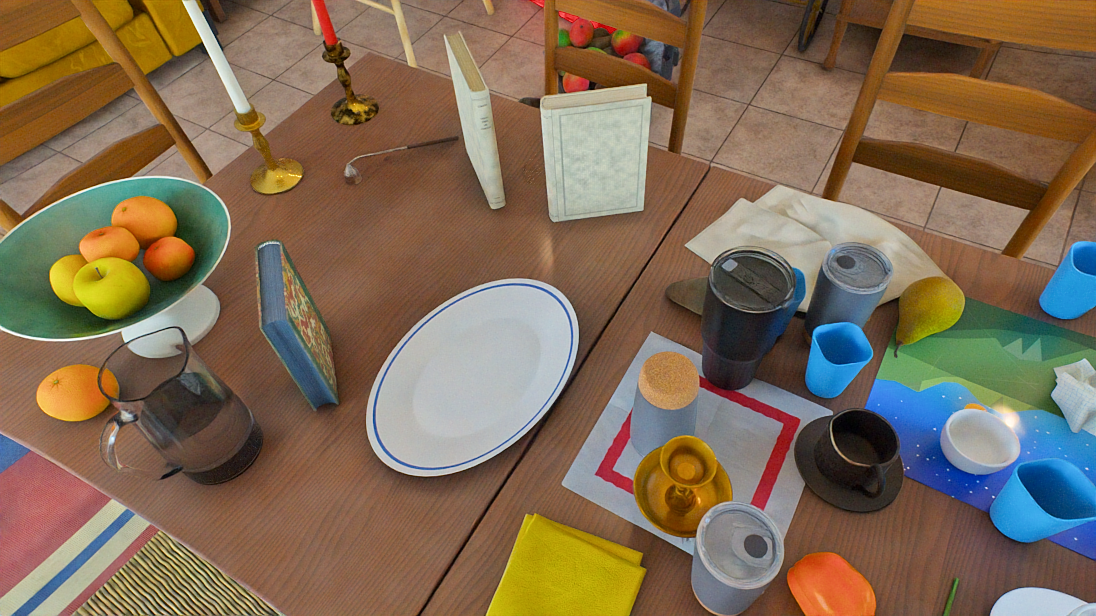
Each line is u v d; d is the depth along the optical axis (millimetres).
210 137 2602
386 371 1003
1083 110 1206
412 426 963
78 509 1736
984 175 1338
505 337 1050
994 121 1272
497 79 2747
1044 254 2076
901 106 2517
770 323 837
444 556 861
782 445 928
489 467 929
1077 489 798
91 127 2658
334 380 1012
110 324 936
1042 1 1142
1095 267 1008
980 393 962
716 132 2488
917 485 889
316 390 970
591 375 1009
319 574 856
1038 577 823
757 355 892
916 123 2457
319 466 943
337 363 1043
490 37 2926
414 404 986
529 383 998
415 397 993
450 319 1065
